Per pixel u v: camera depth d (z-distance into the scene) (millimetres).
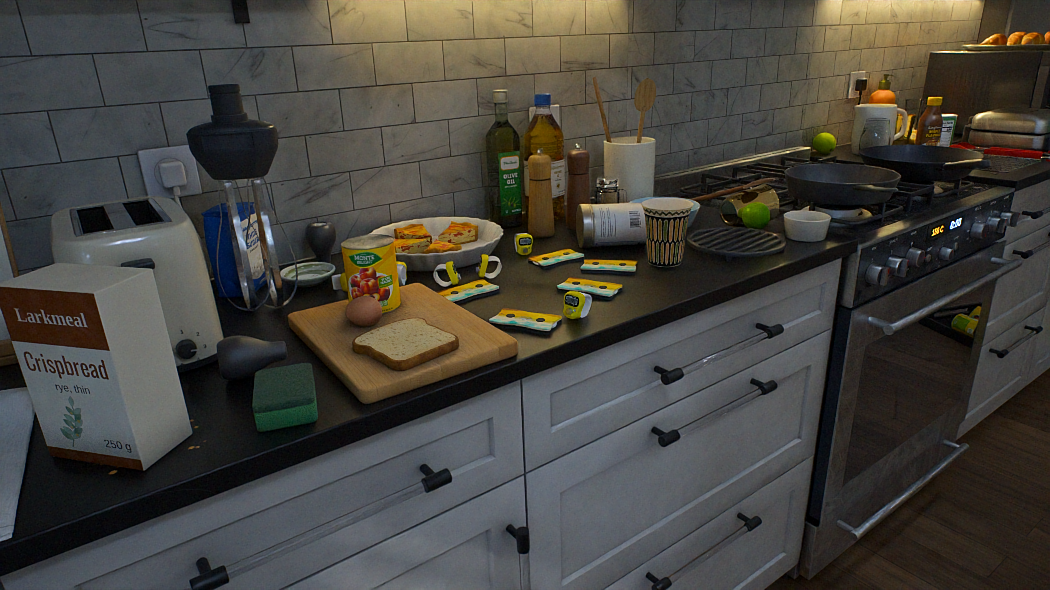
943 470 2016
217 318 898
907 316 1412
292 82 1215
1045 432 2283
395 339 869
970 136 2168
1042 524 1869
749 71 1955
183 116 1126
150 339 669
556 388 963
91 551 645
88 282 631
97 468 680
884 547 1809
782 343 1302
